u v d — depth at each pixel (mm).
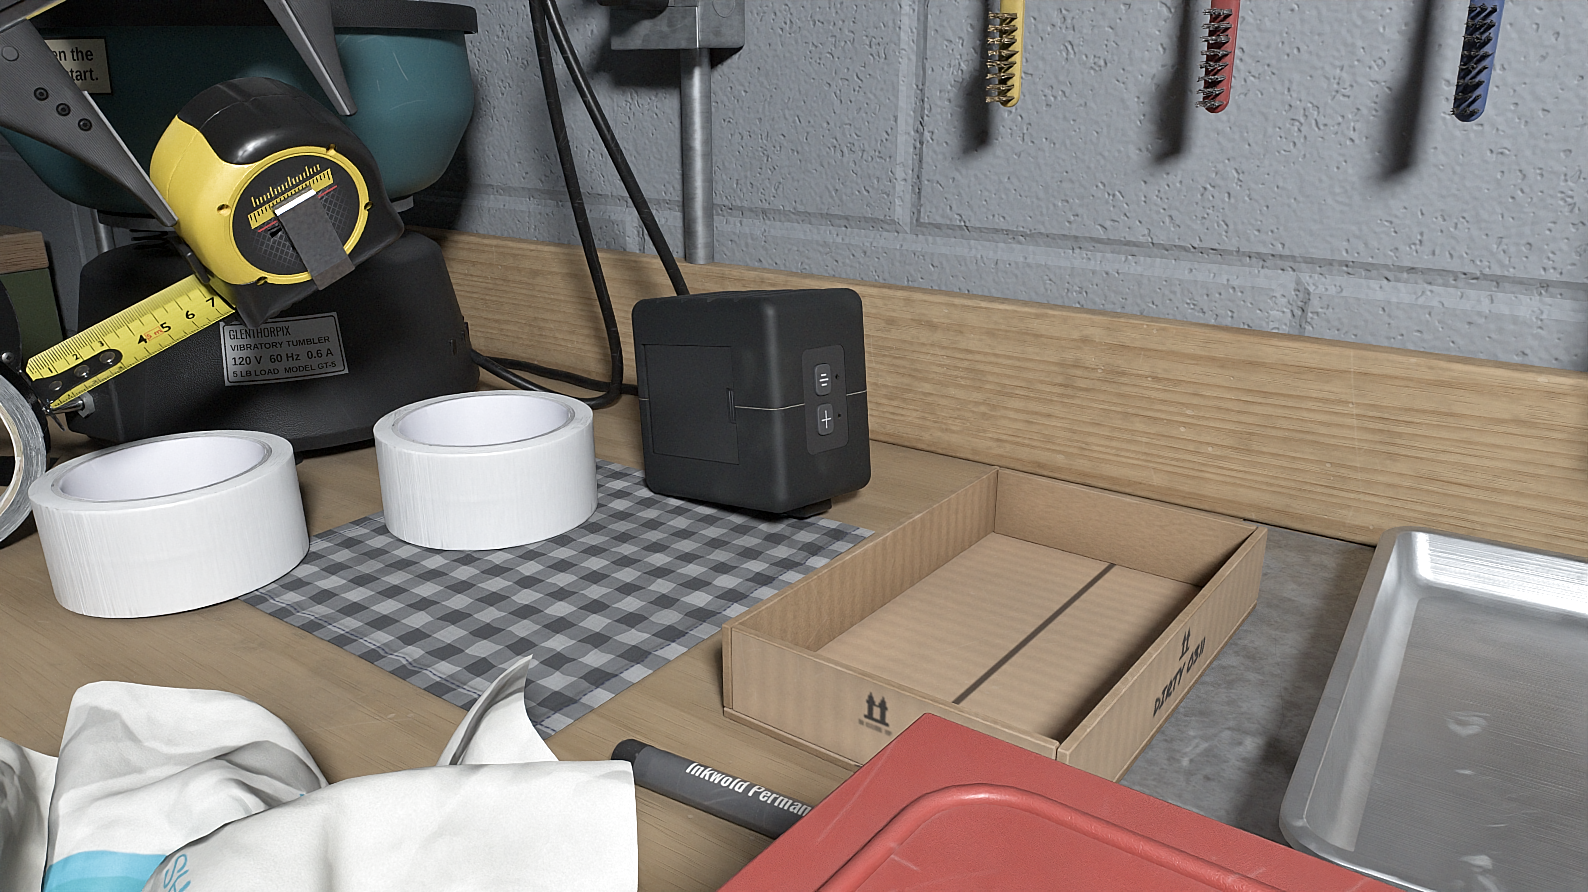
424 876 234
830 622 411
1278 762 349
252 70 522
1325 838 303
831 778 342
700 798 321
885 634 420
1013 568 475
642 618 438
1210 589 386
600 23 708
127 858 257
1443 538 456
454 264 819
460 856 235
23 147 551
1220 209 524
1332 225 498
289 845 217
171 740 291
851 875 156
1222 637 411
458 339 676
